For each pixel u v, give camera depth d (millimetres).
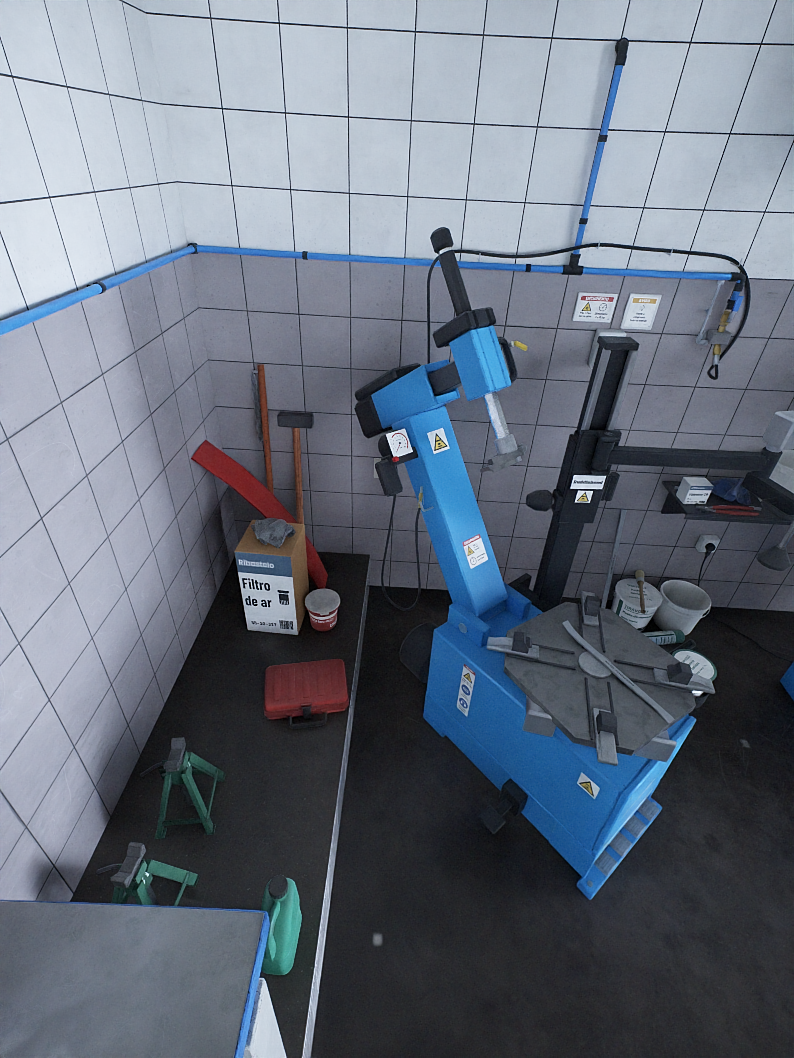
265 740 1859
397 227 1876
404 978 1521
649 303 1980
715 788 2020
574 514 1792
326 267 1959
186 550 2070
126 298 1546
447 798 1935
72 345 1315
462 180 1791
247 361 2173
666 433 2285
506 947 1589
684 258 1901
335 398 2250
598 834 1589
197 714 1932
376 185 1808
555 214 1837
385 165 1776
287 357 2157
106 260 1440
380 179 1798
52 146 1218
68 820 1423
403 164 1772
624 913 1675
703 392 2176
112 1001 786
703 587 2772
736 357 2092
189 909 877
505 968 1550
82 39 1311
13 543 1155
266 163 1786
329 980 1510
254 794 1706
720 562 2674
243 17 1590
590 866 1669
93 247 1381
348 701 1948
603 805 1520
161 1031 762
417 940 1592
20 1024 765
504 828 1861
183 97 1700
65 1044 750
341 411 2283
